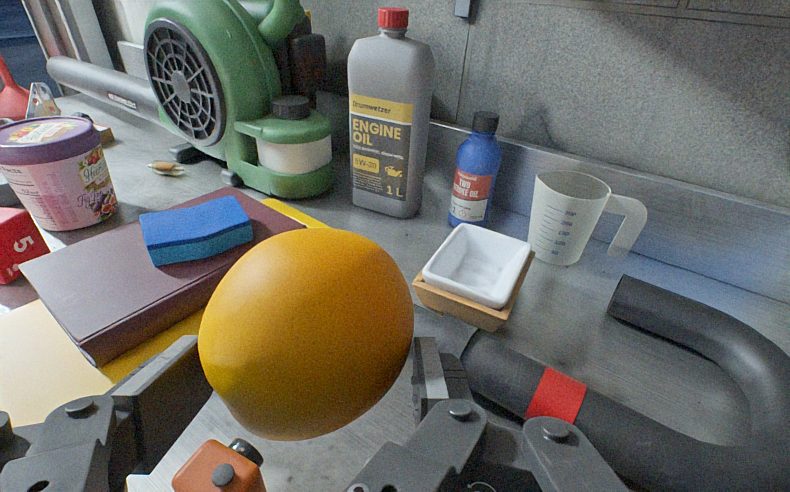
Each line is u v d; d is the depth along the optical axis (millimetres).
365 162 544
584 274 484
